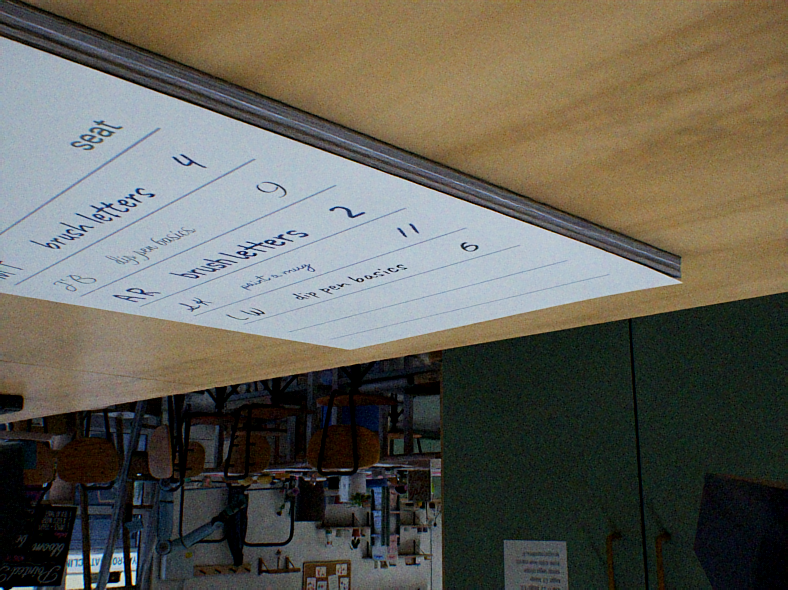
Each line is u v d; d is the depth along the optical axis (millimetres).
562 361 1621
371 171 214
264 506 9333
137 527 5557
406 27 166
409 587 10771
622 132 212
